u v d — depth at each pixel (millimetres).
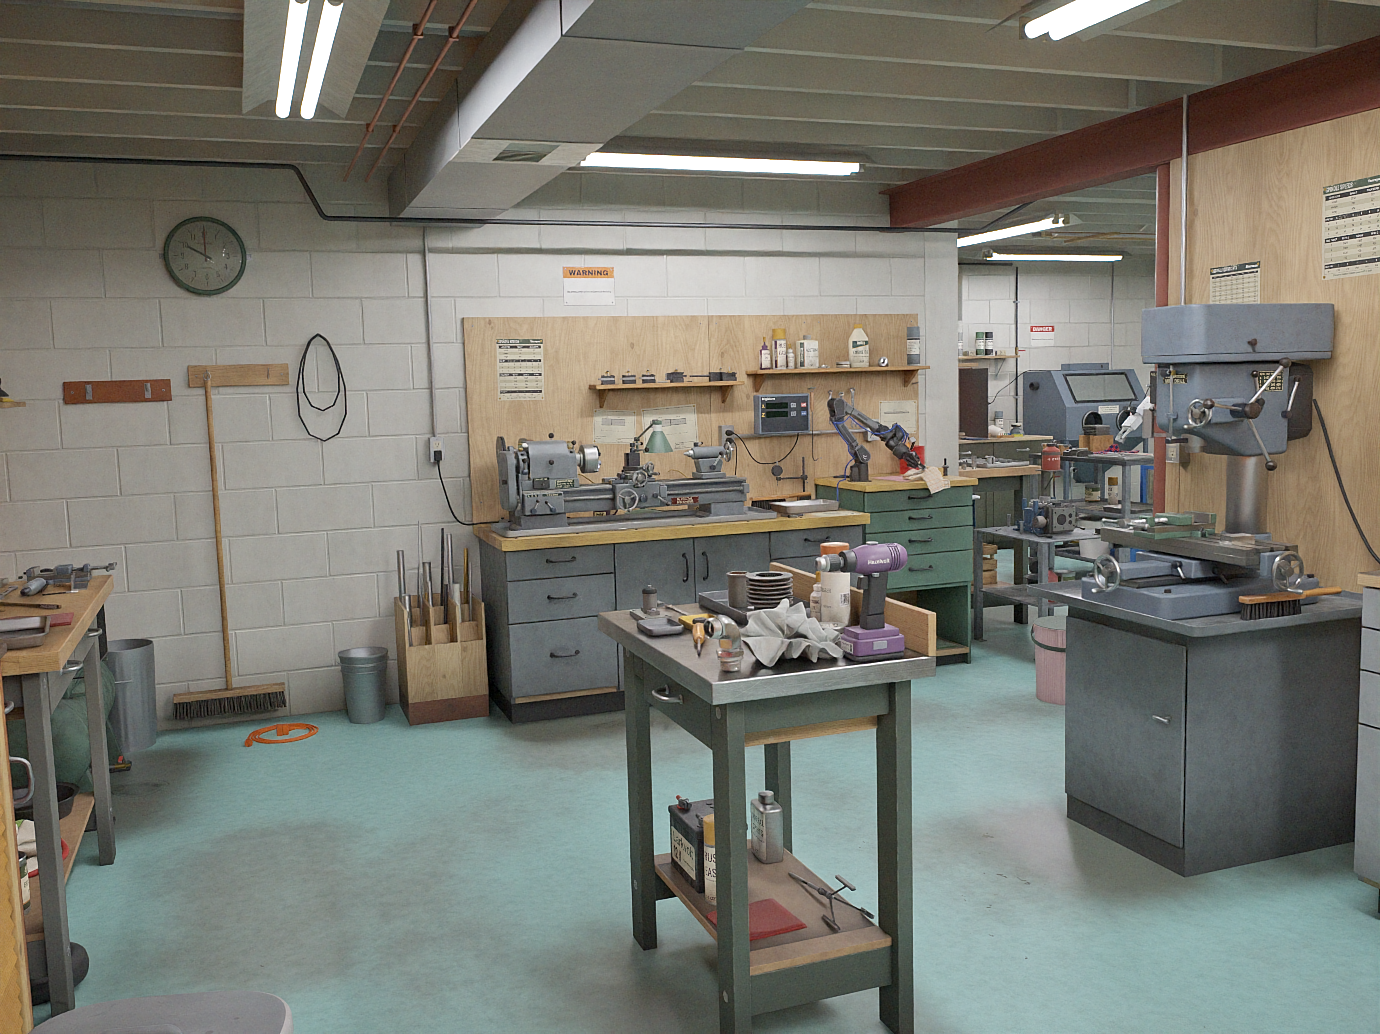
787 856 3072
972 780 4261
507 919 3256
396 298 5346
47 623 2809
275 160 4859
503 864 3631
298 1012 2800
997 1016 2697
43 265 4850
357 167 5234
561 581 5078
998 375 10218
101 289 4931
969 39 3624
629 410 5747
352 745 4887
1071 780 3829
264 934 3207
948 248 6292
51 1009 2755
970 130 5036
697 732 2568
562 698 5195
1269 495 3917
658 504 5292
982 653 6178
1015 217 7462
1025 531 6282
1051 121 4697
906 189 5976
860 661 2459
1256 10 3484
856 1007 2753
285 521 5265
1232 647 3385
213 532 5166
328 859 3707
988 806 4002
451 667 5186
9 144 4530
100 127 4272
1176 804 3394
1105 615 3645
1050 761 4444
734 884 2440
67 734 3854
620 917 3249
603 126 3360
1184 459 4227
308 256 5201
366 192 5256
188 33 3250
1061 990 2803
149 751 4883
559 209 5561
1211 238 4078
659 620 2879
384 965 3016
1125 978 2849
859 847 3685
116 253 4938
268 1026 1787
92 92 3897
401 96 3844
